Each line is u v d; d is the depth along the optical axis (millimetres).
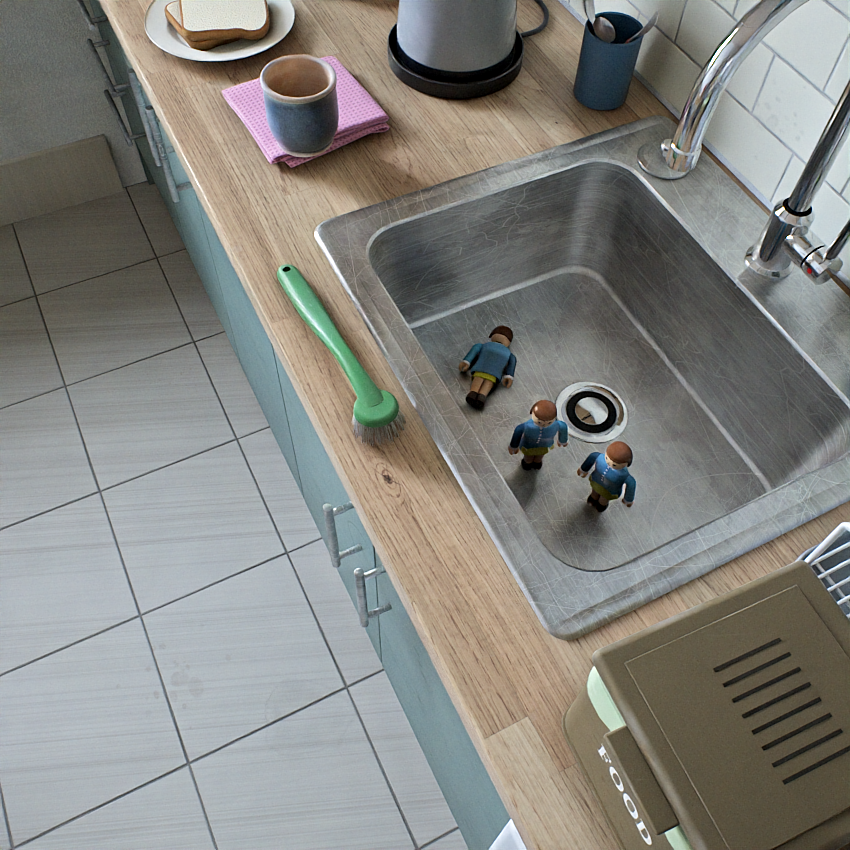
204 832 1425
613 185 1042
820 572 727
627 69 1027
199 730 1515
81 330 2007
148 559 1693
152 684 1557
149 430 1859
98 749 1492
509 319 1100
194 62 1103
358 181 987
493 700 663
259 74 1093
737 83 960
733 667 515
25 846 1405
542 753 643
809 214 879
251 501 1771
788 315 890
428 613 701
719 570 730
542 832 612
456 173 1000
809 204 847
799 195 840
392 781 1478
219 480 1796
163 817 1436
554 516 944
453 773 1134
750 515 758
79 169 2163
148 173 2257
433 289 1060
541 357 1067
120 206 2240
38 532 1718
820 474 783
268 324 870
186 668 1575
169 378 1938
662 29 1040
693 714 499
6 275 2095
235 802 1452
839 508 767
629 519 945
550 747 645
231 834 1425
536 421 889
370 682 1571
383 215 954
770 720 498
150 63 1099
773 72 907
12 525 1726
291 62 949
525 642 690
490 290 1114
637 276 1072
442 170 1002
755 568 732
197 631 1614
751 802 473
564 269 1149
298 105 909
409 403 816
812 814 470
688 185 997
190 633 1612
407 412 810
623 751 494
